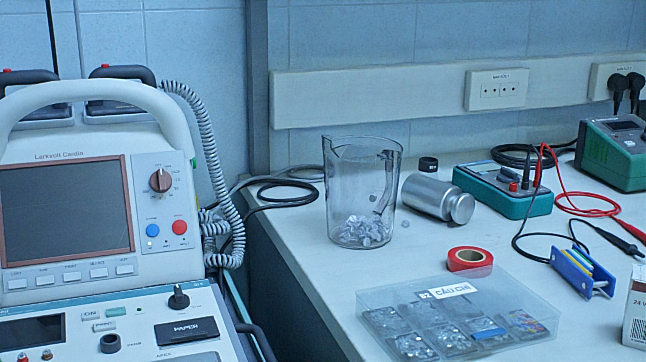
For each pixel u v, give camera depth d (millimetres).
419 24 1367
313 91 1259
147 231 975
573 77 1427
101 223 963
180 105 1272
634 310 803
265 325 1302
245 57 1280
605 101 1473
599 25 1500
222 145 1322
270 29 1278
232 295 1027
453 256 988
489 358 796
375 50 1356
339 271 984
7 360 752
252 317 1407
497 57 1447
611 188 1298
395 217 1161
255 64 1240
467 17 1395
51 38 1124
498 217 1167
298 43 1303
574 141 1510
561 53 1493
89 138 979
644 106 1580
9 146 947
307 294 980
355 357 817
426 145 1463
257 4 1206
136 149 993
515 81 1359
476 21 1405
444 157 1451
